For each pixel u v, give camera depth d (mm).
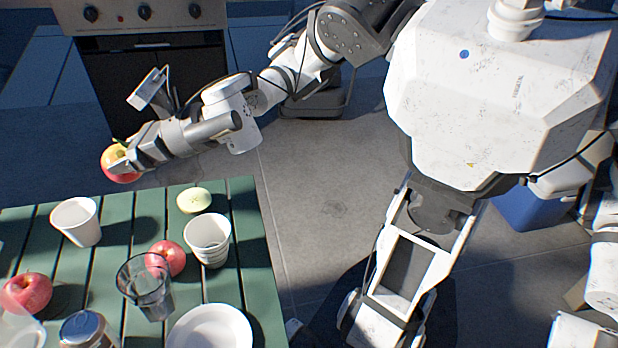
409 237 807
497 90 470
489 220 1922
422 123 565
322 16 586
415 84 519
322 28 614
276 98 763
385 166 2168
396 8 587
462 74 485
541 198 1694
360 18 555
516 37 468
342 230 1826
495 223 1911
